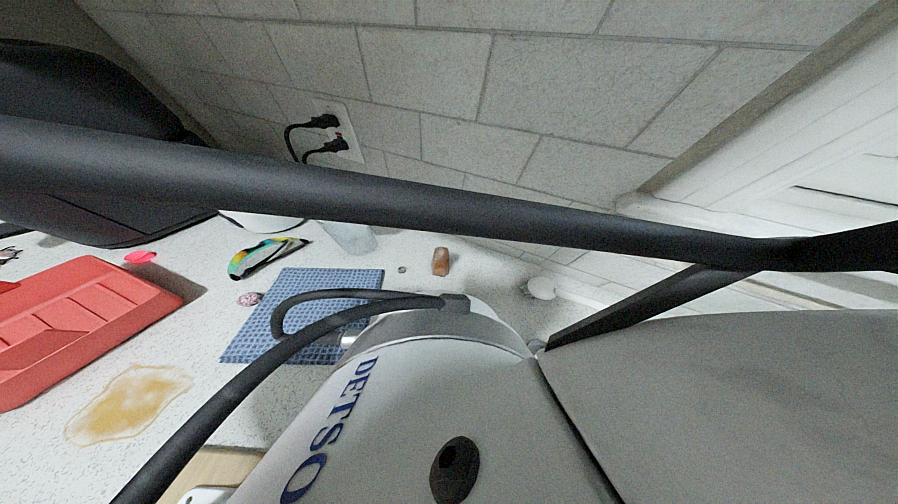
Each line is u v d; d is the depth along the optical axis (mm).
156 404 221
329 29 213
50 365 215
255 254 377
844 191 193
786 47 113
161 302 273
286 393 234
